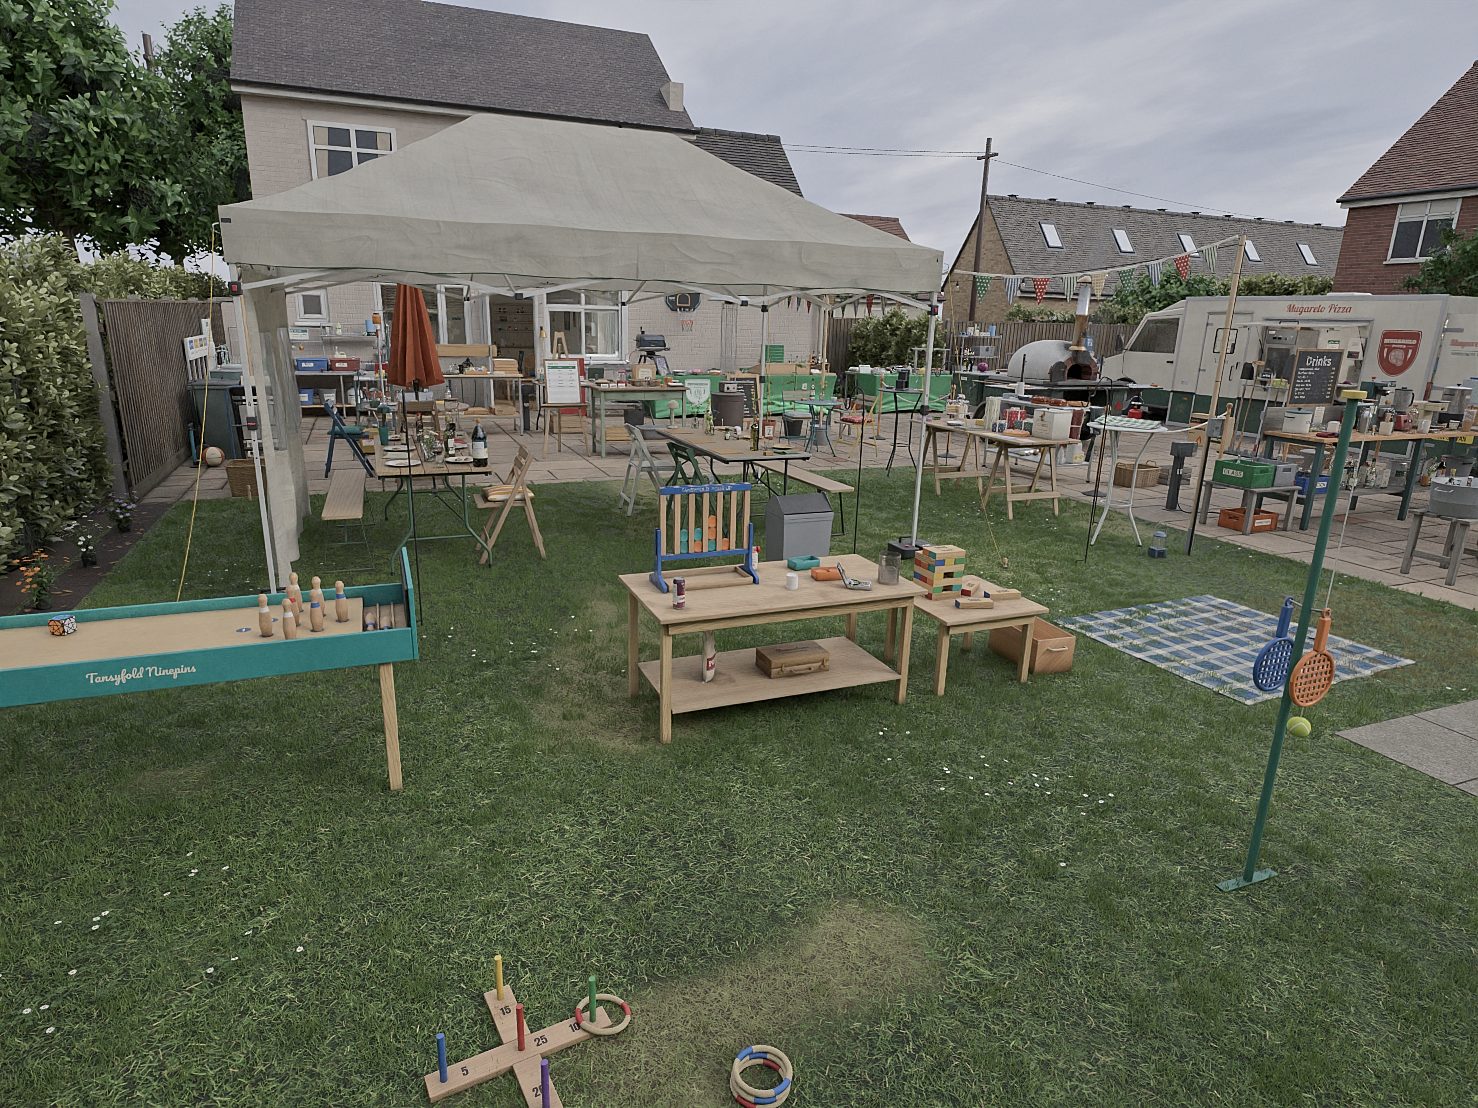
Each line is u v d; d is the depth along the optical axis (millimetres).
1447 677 4713
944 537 7458
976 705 4205
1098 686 4477
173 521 7259
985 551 7040
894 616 4646
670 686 3690
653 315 17477
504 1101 2046
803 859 2987
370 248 4840
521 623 5148
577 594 5709
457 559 6357
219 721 3858
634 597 4062
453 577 5984
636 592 3861
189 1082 2060
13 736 3679
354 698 4118
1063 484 10060
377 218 4814
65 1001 2303
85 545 5986
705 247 5553
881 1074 2146
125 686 2874
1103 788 3490
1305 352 8261
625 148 6439
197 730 3772
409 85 14924
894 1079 2133
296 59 14519
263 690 4155
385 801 3270
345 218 4756
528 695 4199
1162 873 2943
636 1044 2215
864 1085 2114
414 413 9239
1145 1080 2149
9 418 5677
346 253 4804
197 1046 2175
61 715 3875
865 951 2561
